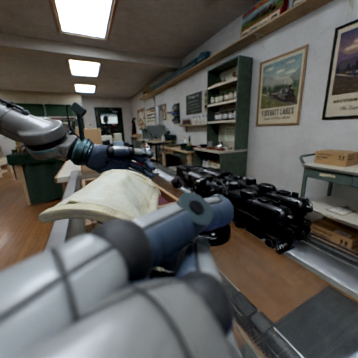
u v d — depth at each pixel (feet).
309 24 5.809
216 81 9.323
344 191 5.556
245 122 8.282
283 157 7.164
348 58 5.069
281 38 6.644
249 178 1.544
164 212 0.225
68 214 0.512
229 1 7.155
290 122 6.725
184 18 8.175
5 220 8.375
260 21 6.931
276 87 7.031
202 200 0.273
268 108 7.448
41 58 12.112
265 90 7.464
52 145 1.209
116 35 9.464
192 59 11.872
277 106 7.093
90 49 10.581
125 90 22.659
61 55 10.360
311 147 6.219
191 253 0.233
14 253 6.054
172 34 9.532
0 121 1.137
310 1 5.244
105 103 26.919
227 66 8.605
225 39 9.084
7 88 19.882
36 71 14.651
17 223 8.063
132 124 27.276
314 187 6.297
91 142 1.335
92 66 13.867
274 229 1.107
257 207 1.177
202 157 10.237
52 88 20.494
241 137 8.355
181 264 0.211
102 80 17.846
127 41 10.140
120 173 0.949
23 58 12.024
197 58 10.469
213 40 9.868
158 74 16.435
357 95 5.002
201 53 10.134
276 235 1.100
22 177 9.621
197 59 10.481
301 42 6.079
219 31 9.373
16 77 16.066
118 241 0.166
